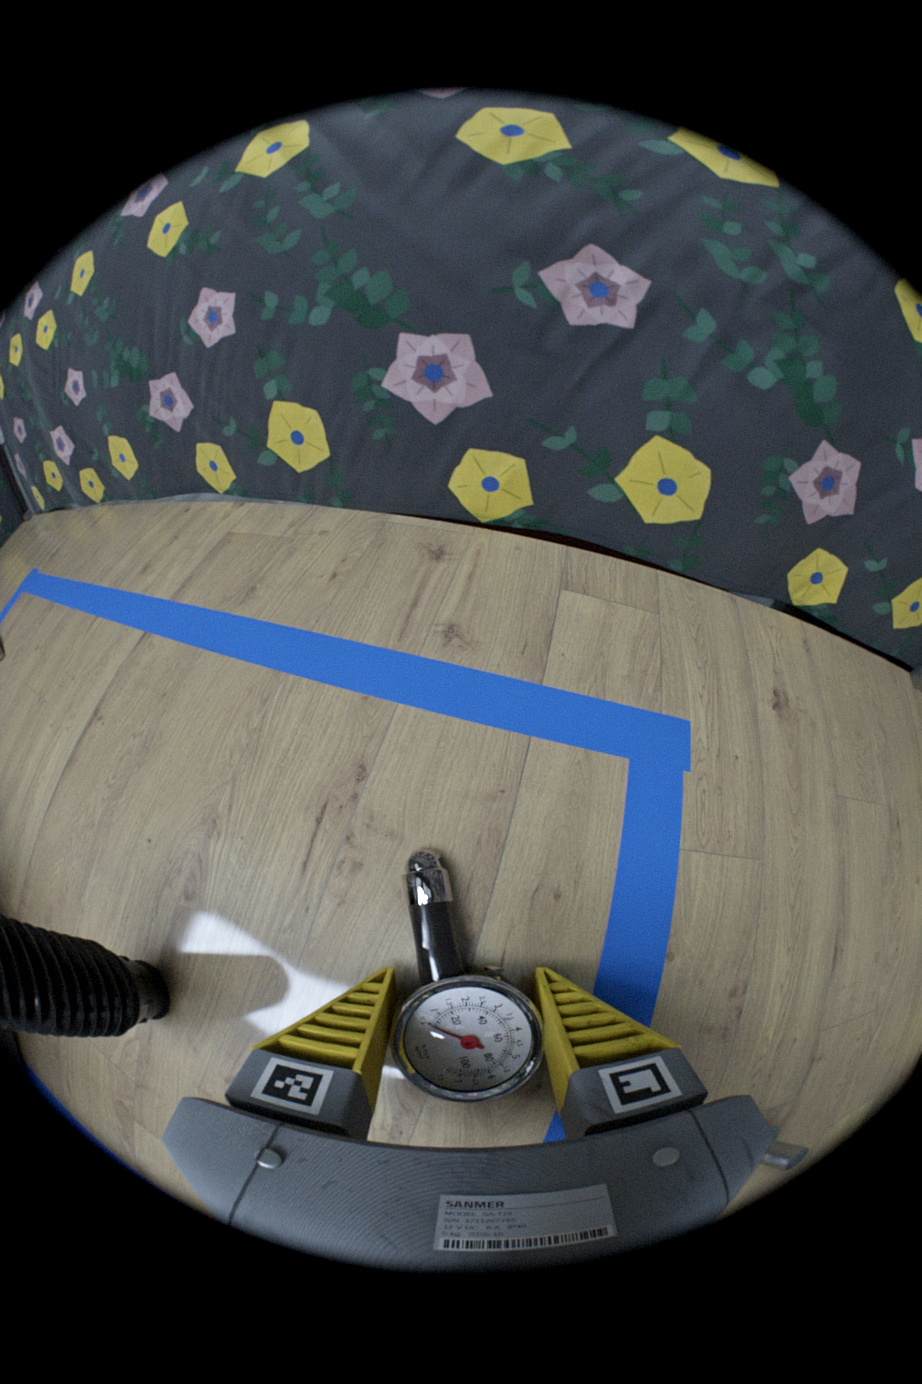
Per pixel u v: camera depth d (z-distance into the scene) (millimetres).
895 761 193
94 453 304
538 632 245
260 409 251
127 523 331
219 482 331
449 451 260
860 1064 66
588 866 170
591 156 62
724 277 107
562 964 145
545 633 245
